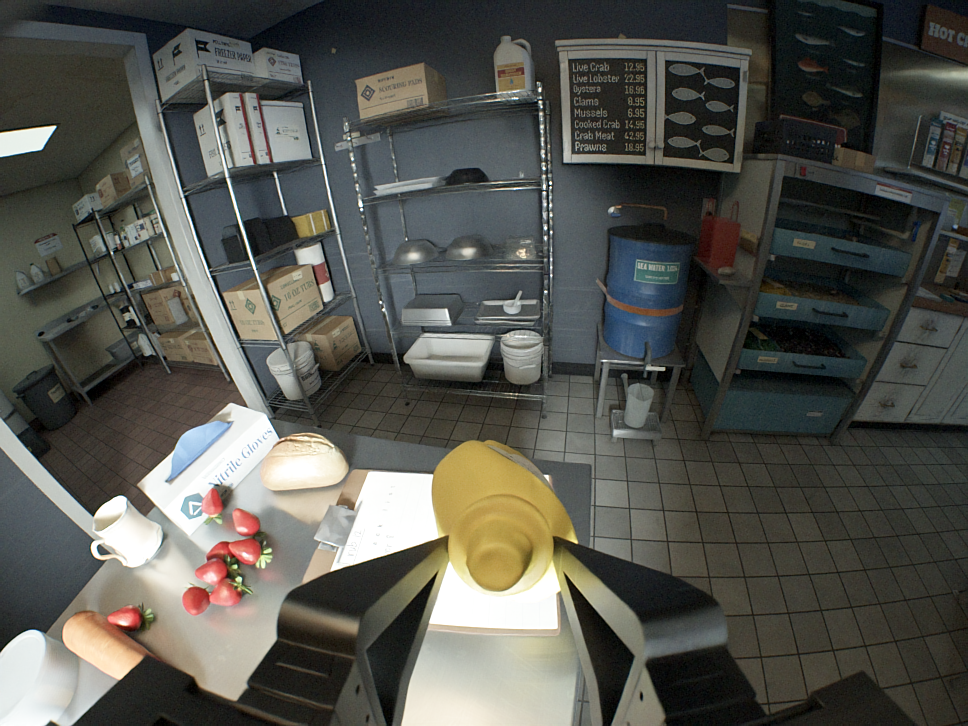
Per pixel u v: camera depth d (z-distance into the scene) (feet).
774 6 2.553
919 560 2.486
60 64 2.330
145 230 6.371
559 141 4.791
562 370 7.274
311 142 5.567
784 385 4.579
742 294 3.873
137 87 2.958
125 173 5.967
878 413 4.232
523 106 4.585
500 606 1.068
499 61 3.530
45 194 6.200
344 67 4.621
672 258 4.220
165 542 1.270
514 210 5.638
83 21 1.804
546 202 4.126
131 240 6.479
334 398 7.285
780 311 3.849
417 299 6.323
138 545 1.105
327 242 6.815
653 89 3.287
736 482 4.423
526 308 6.035
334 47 4.409
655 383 6.758
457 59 4.313
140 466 5.574
